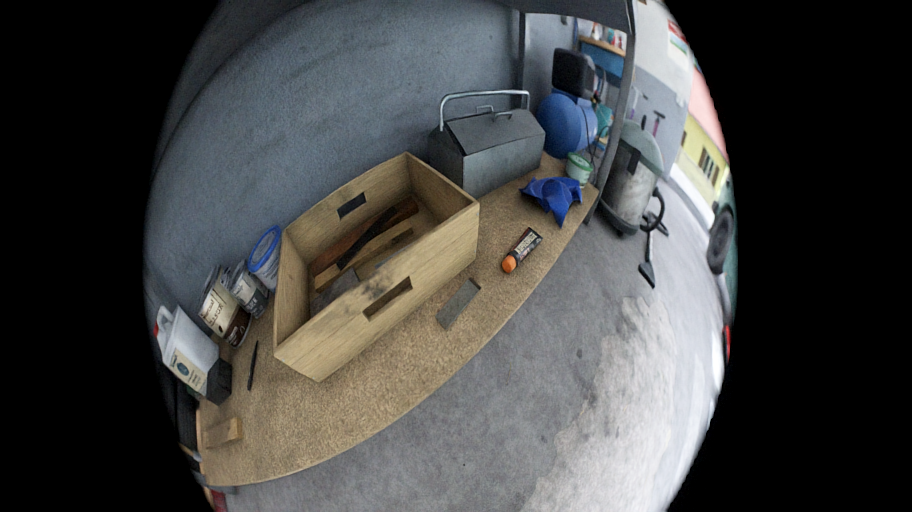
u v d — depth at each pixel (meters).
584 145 0.741
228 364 0.217
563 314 0.438
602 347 0.354
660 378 0.207
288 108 0.291
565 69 0.530
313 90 0.313
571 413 0.288
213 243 0.245
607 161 0.437
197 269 0.200
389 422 0.221
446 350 0.280
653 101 0.790
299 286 0.319
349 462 0.275
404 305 0.299
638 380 0.253
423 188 0.450
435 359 0.273
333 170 0.473
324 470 0.250
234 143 0.211
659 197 0.343
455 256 0.325
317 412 0.218
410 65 0.431
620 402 0.249
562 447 0.250
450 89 0.550
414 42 0.391
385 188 0.474
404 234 0.420
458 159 0.417
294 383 0.242
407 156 0.455
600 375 0.314
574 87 0.541
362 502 0.220
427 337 0.295
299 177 0.409
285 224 0.438
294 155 0.368
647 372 0.248
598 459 0.195
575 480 0.191
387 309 0.276
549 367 0.367
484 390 0.367
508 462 0.264
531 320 0.447
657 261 0.450
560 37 0.610
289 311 0.241
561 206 0.390
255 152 0.275
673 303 0.307
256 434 0.158
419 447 0.305
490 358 0.408
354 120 0.435
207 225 0.210
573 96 0.568
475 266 0.370
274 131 0.293
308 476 0.229
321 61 0.282
